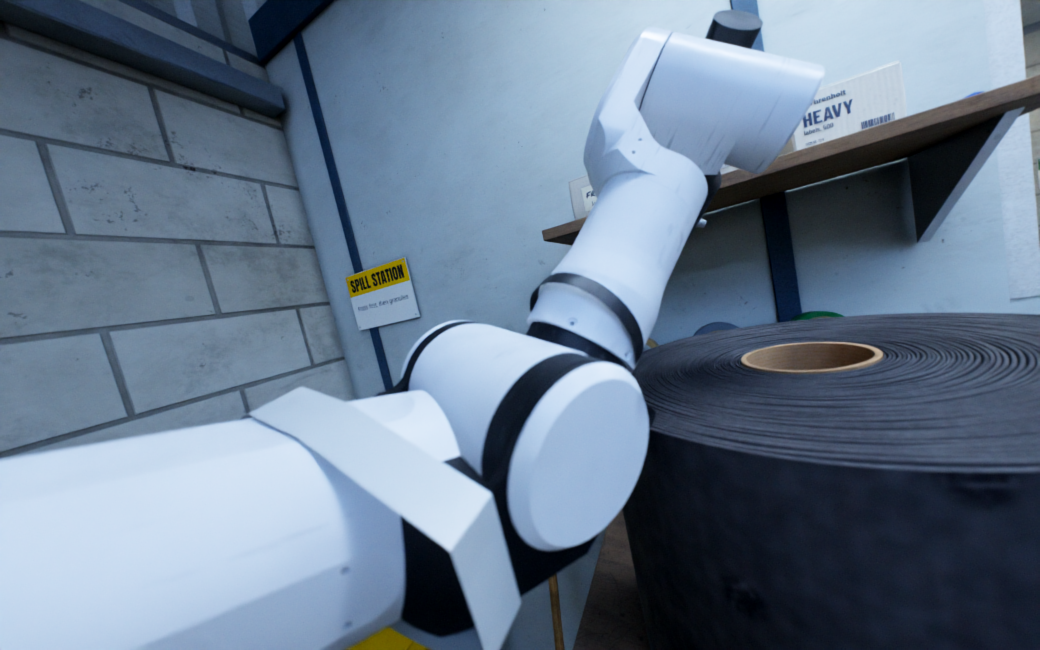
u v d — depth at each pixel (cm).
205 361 94.9
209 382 95.0
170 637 8.2
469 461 13.8
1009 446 12.3
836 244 65.7
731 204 68.5
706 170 25.1
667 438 18.9
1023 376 16.8
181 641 8.3
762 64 21.0
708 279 75.8
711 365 28.9
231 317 101.9
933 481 12.1
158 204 91.3
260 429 12.3
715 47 21.8
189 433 11.8
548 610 111.7
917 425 14.7
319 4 105.3
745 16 24.5
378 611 11.3
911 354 22.3
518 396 12.6
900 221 61.4
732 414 19.5
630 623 48.6
